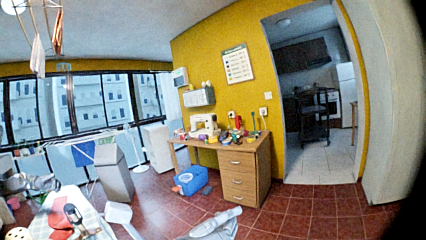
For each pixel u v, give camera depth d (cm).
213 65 187.0
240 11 148.1
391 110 31.2
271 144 140.8
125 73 280.5
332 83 237.1
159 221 106.3
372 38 41.7
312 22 199.6
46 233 13.2
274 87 134.8
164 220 107.9
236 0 147.4
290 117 279.5
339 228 36.1
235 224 15.4
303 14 173.7
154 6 138.8
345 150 124.4
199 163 213.9
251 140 115.7
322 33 235.1
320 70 256.4
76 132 188.9
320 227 48.7
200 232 11.9
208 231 12.1
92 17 120.7
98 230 23.3
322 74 253.9
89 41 167.1
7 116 92.4
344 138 154.4
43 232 12.9
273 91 136.0
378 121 47.6
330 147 153.9
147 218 110.7
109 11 122.9
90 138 172.2
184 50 222.3
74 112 195.0
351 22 65.2
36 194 99.4
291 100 275.6
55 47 78.1
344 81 180.6
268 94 138.8
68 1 81.0
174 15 166.7
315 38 251.5
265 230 72.6
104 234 22.3
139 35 198.8
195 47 205.4
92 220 27.1
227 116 180.0
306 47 252.0
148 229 93.7
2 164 55.3
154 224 101.5
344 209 48.6
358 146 76.5
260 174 106.0
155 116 325.1
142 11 142.4
